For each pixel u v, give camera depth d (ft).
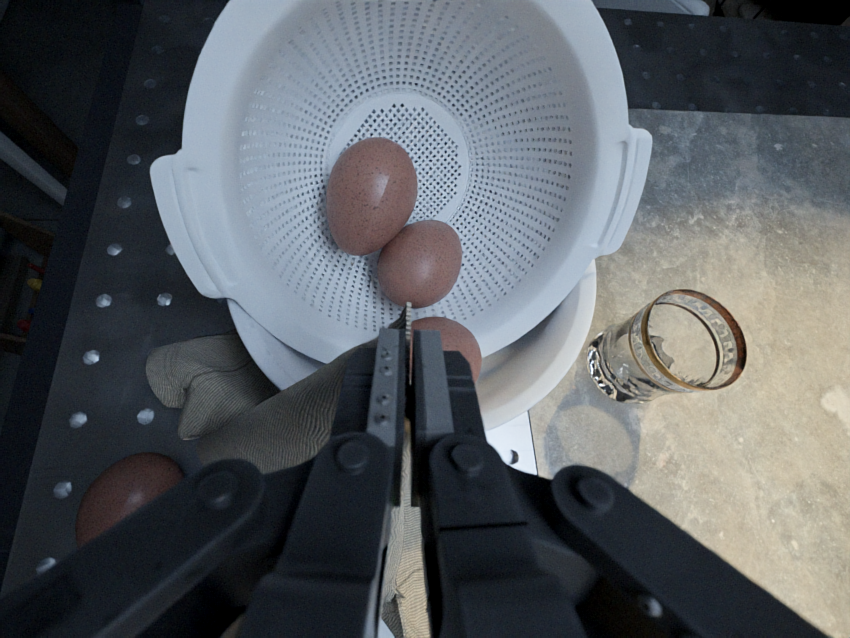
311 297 0.874
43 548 0.898
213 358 0.986
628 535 0.171
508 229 0.975
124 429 0.997
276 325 0.783
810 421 1.198
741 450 1.144
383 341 0.297
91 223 1.171
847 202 1.521
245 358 1.023
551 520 0.188
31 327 1.065
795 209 1.480
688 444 1.134
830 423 1.203
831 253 1.428
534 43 0.657
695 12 2.276
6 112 3.054
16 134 4.553
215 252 0.677
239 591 0.184
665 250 1.353
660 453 1.116
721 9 4.565
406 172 0.786
